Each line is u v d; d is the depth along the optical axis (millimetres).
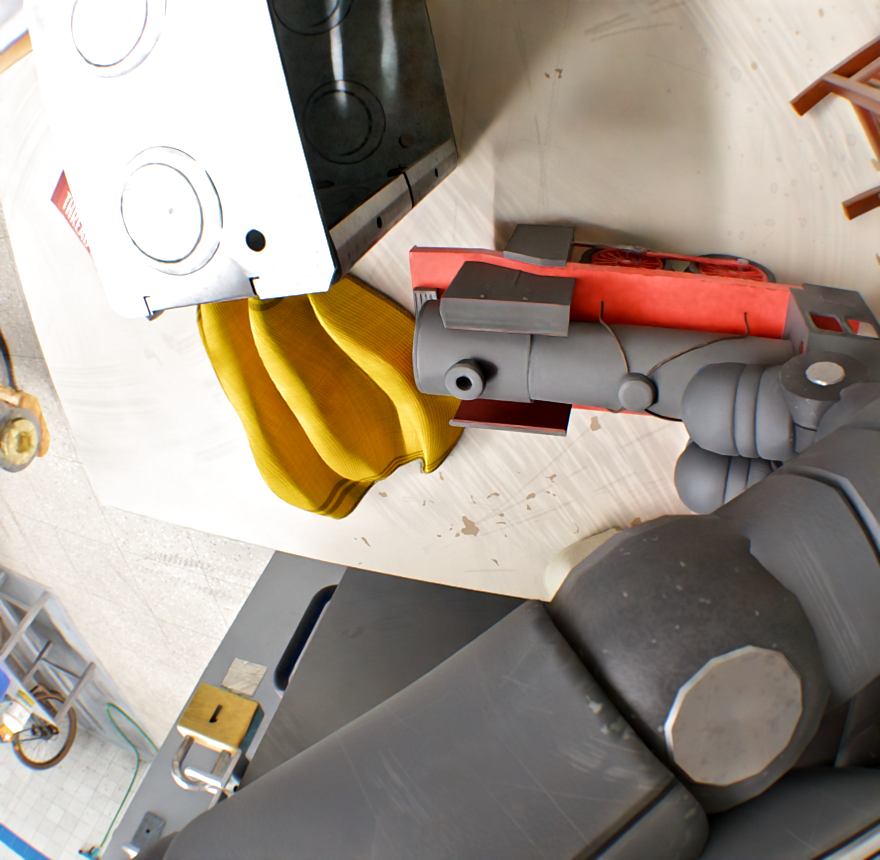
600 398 167
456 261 189
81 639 2866
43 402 1802
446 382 172
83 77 108
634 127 177
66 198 236
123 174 121
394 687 328
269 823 50
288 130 107
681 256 185
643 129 176
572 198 196
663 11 152
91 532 2157
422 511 293
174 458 322
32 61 206
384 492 293
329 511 274
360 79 187
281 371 218
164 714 3119
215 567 2008
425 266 192
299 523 322
